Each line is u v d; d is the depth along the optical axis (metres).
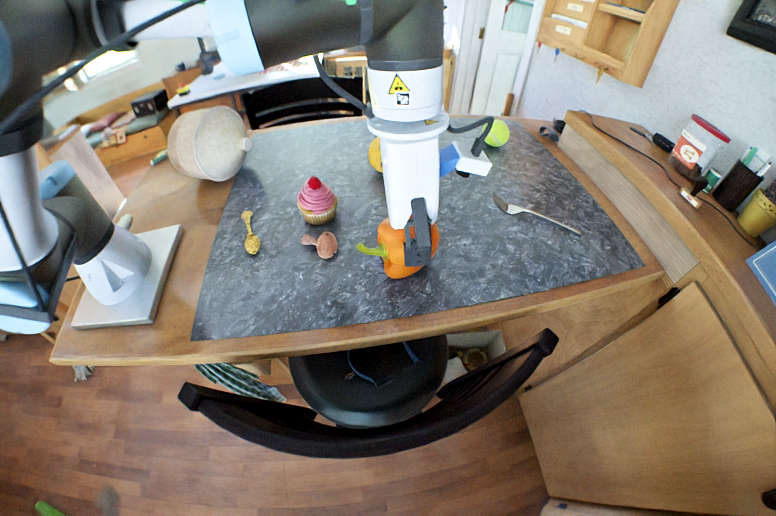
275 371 0.950
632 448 0.440
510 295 0.365
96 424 0.836
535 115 1.158
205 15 0.152
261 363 0.701
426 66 0.172
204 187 0.505
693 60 0.395
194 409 0.216
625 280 0.386
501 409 1.066
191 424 0.946
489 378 0.339
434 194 0.247
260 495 0.811
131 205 0.476
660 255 0.411
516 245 0.423
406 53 0.162
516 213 0.464
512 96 1.250
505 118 0.754
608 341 0.567
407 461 0.939
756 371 0.214
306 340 0.319
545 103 1.066
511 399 1.092
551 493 0.734
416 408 0.546
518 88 1.205
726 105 0.355
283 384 1.106
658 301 0.420
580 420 0.636
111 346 0.283
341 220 0.444
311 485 0.861
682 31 0.388
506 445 0.969
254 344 0.311
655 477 0.359
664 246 0.400
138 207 0.471
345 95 0.212
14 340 0.977
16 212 0.110
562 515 0.604
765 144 0.292
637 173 0.421
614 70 0.579
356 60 1.706
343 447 0.206
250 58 0.131
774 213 0.273
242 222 0.438
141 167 2.264
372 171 0.532
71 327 0.288
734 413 0.231
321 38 0.138
